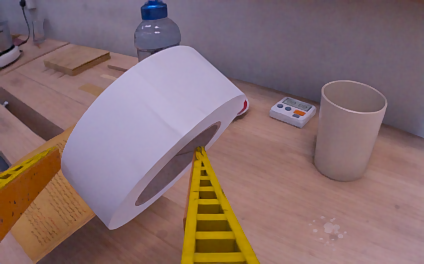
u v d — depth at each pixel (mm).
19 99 762
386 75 531
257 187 459
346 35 544
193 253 73
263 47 673
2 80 903
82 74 855
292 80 671
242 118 615
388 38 493
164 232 397
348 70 578
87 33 1062
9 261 343
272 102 661
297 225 395
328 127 424
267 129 580
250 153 525
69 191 388
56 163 155
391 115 562
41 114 679
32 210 350
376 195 425
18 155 546
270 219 408
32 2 1208
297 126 578
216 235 82
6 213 104
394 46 492
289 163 499
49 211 363
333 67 595
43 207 360
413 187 428
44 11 1198
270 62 682
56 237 355
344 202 421
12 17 1487
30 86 825
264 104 656
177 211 427
